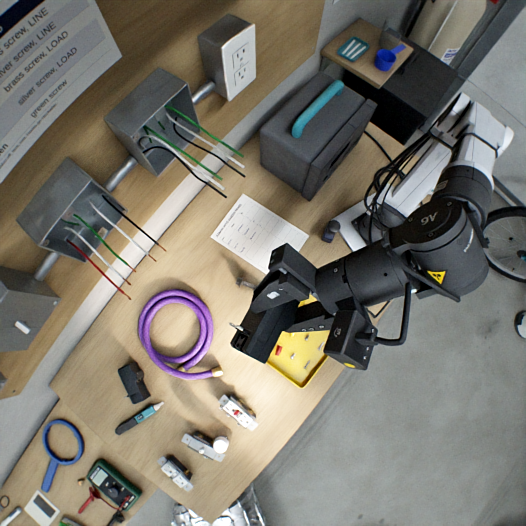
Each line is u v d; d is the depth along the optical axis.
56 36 0.212
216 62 0.394
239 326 0.352
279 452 1.498
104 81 0.299
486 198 0.243
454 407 1.546
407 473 1.481
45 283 0.408
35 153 0.284
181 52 0.364
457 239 0.213
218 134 0.615
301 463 1.489
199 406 0.686
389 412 1.541
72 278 0.500
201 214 0.762
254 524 1.237
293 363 0.705
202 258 0.744
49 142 0.291
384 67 0.721
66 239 0.405
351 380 1.568
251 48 0.405
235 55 0.388
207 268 0.740
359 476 1.478
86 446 0.749
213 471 0.660
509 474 1.469
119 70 0.305
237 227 0.757
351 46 0.749
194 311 0.710
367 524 1.426
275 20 0.469
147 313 0.713
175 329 0.715
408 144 1.808
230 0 0.353
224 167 0.784
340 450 1.503
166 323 0.716
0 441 0.595
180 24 0.323
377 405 1.547
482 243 0.233
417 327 1.619
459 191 0.241
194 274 0.737
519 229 1.736
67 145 0.317
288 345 0.711
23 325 0.351
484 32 1.027
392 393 1.558
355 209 0.762
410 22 1.186
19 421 0.639
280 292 0.327
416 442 1.512
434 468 1.484
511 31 0.934
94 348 0.701
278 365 0.703
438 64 1.007
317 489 1.464
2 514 0.689
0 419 0.550
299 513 1.438
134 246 0.671
